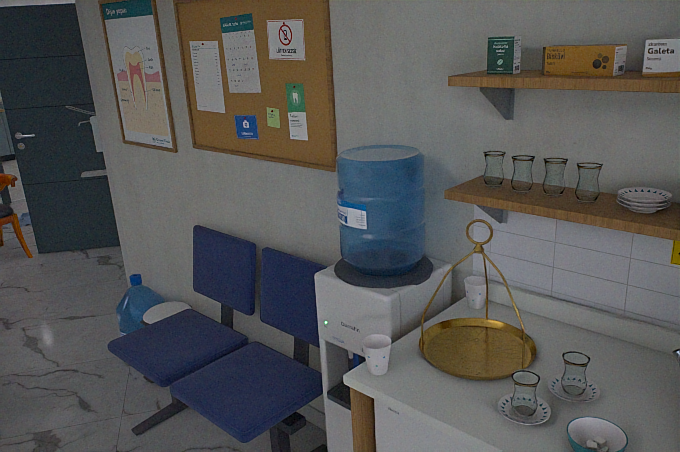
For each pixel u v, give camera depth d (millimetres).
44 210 4990
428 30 1744
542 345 1557
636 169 1448
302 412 2753
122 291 4259
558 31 1486
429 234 1953
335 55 2023
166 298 3441
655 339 1498
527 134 1619
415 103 1848
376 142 2002
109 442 2669
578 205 1409
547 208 1407
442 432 1389
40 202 4964
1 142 9156
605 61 1290
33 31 4549
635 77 1245
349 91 2023
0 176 5098
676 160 1381
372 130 2000
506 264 1770
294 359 2502
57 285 4429
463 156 1780
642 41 1362
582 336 1589
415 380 1435
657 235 1251
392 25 1827
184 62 2638
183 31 2584
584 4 1426
